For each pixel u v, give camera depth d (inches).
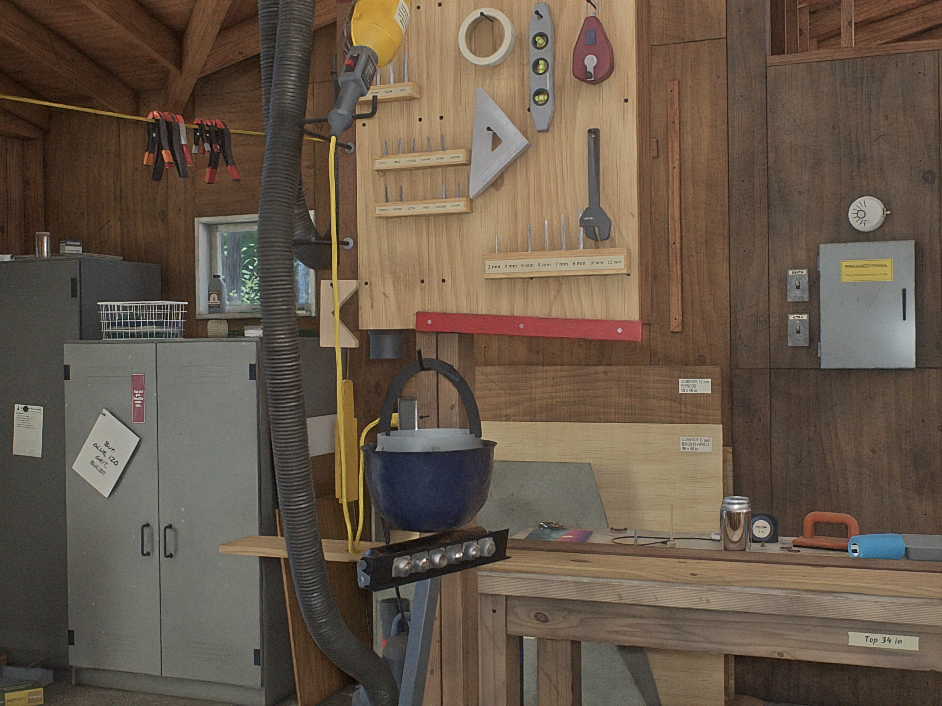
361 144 87.19
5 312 185.98
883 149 156.22
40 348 183.38
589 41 78.62
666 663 156.30
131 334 177.49
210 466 164.66
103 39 183.66
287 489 85.18
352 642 91.65
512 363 176.53
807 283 158.46
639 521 158.05
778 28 195.84
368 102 86.39
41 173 209.42
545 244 80.95
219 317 194.12
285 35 85.06
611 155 79.97
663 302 167.72
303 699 161.25
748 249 163.10
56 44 183.17
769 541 101.83
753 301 162.92
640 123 80.51
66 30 181.56
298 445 84.85
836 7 245.32
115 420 169.91
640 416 158.51
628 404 159.17
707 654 154.26
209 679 165.15
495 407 166.48
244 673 162.94
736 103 163.48
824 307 155.31
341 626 90.11
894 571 85.05
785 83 160.93
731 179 163.87
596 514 156.44
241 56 179.92
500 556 84.56
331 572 173.31
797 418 160.86
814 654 81.86
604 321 79.85
